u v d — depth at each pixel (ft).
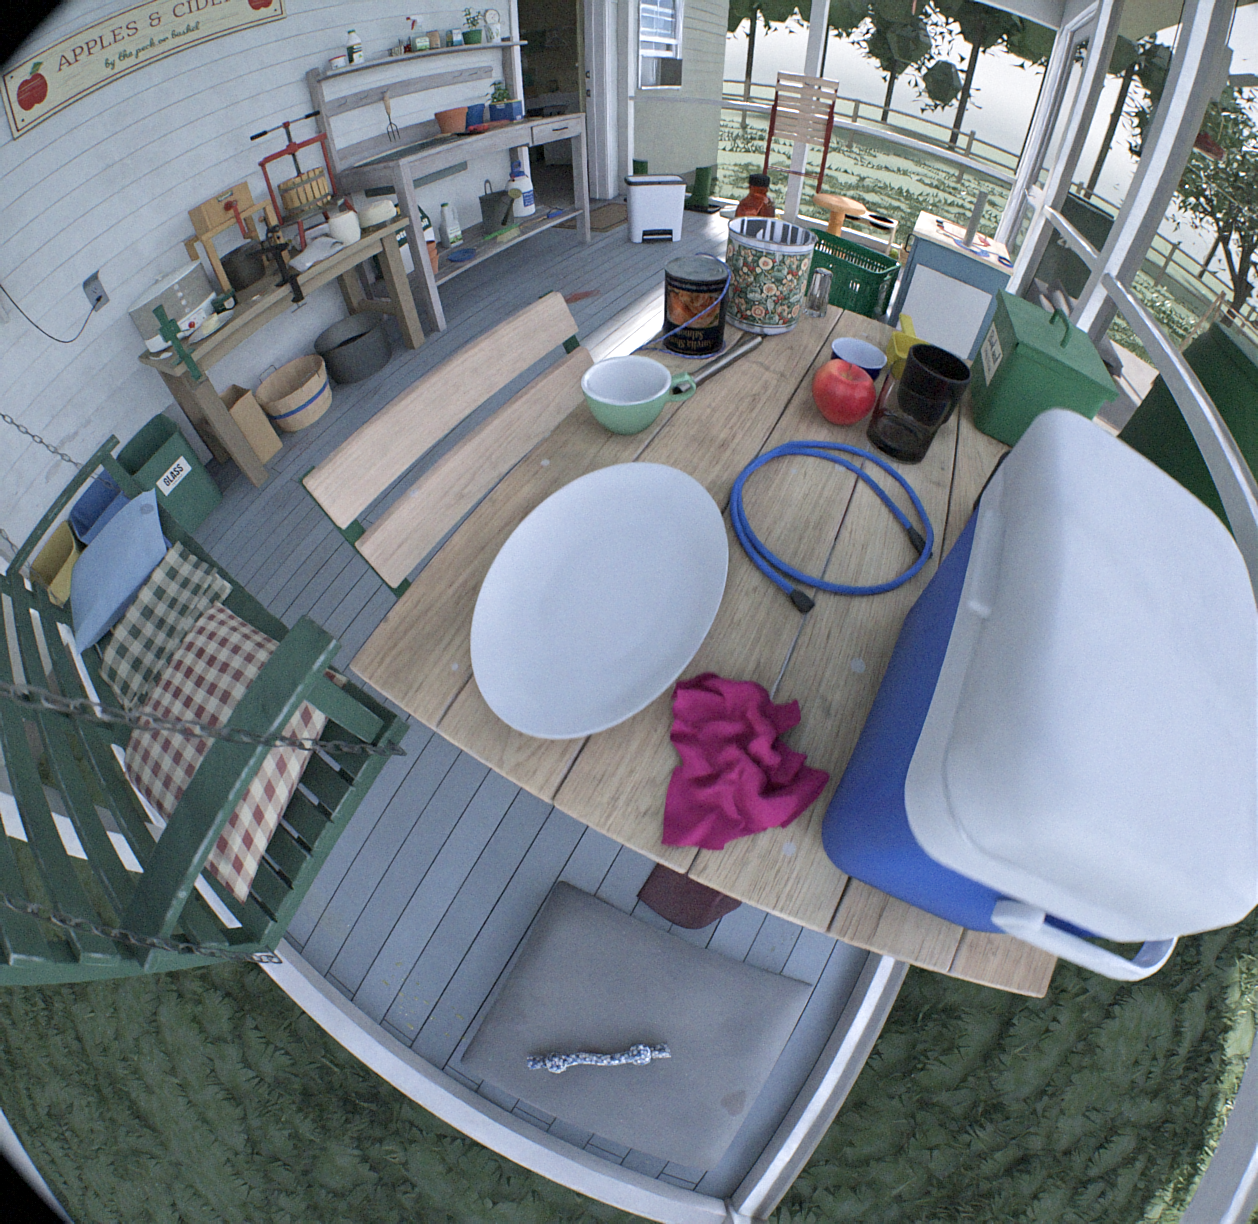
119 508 3.378
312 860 1.806
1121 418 6.541
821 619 1.397
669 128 10.657
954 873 0.636
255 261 3.837
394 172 4.286
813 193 13.419
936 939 0.947
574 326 2.022
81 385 2.863
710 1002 2.413
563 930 2.623
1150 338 1.857
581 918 2.672
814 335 2.226
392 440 1.517
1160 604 0.514
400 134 4.918
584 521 1.510
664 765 1.182
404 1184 1.895
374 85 3.964
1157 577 0.540
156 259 3.025
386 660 1.293
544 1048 2.219
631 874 3.100
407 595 1.402
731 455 1.724
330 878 2.895
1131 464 0.681
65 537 3.265
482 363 1.721
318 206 4.010
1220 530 0.621
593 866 3.121
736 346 2.026
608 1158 1.998
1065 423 0.716
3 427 1.986
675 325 1.932
